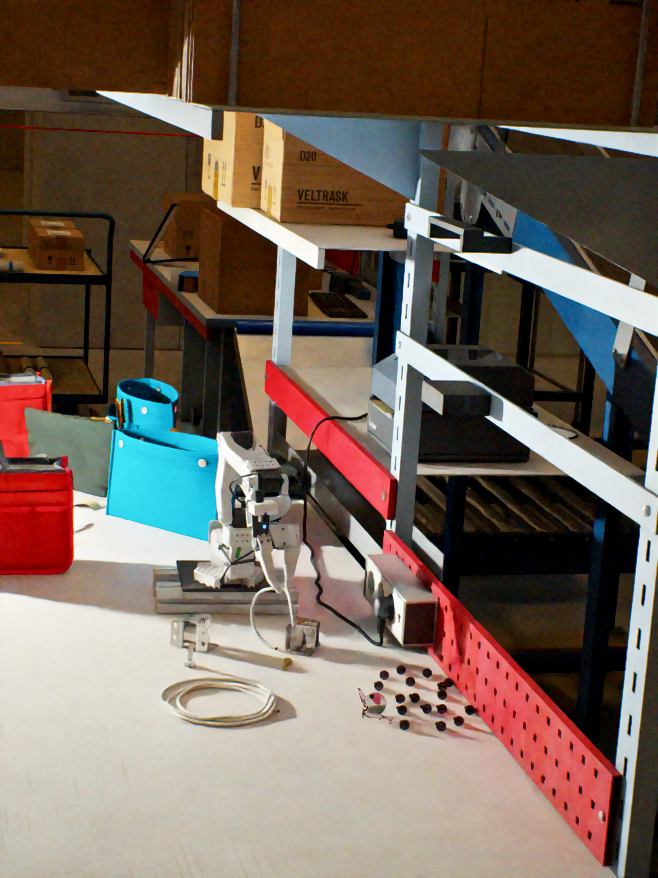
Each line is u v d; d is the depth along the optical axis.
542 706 2.118
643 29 1.748
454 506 4.077
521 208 1.725
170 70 1.795
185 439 3.200
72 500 2.825
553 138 3.914
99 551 2.987
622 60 1.766
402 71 1.715
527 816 2.059
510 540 4.583
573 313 3.351
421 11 1.706
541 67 1.748
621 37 1.760
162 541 3.068
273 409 3.724
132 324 9.773
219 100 1.679
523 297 6.510
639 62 1.755
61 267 7.631
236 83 1.664
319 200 3.038
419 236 2.694
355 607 2.777
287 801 2.057
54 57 1.807
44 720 2.251
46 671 2.420
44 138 9.422
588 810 1.975
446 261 5.645
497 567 4.593
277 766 2.154
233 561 2.645
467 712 2.357
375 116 1.645
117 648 2.527
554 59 1.749
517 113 1.753
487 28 1.725
